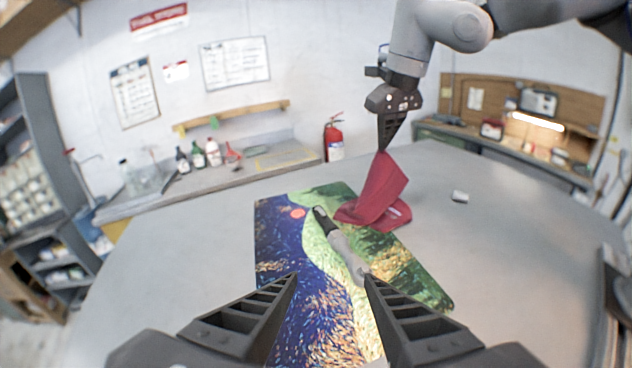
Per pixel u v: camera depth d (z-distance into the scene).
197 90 0.936
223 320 0.069
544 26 0.074
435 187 0.537
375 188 0.403
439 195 0.494
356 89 1.347
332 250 0.367
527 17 0.090
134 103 0.775
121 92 0.703
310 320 0.237
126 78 0.685
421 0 0.150
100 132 0.721
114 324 0.175
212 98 0.997
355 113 1.437
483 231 0.331
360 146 1.594
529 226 0.290
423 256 0.317
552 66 0.520
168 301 0.254
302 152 0.997
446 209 0.431
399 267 0.304
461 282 0.243
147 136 0.901
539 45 0.544
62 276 0.527
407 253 0.329
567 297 0.105
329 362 0.176
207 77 0.920
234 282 0.310
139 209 0.624
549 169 0.578
